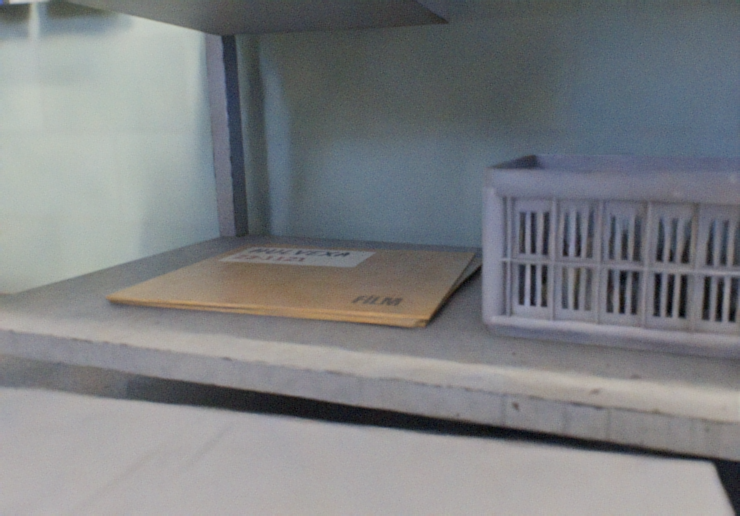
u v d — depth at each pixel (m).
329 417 0.774
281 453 0.264
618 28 0.893
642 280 0.502
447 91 0.985
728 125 0.872
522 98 0.952
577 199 0.506
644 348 0.512
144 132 1.176
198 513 0.223
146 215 1.209
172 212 1.189
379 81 1.017
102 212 1.241
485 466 0.253
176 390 0.854
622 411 0.408
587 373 0.466
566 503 0.228
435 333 0.557
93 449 0.267
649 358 0.496
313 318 0.600
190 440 0.275
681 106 0.886
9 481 0.243
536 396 0.426
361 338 0.544
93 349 0.541
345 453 0.264
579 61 0.917
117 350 0.533
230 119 1.019
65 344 0.550
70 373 0.914
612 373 0.466
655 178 0.479
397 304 0.611
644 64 0.891
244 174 1.064
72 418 0.296
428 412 0.452
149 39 1.136
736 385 0.444
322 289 0.668
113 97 1.183
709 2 0.852
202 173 1.153
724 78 0.863
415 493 0.235
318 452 0.264
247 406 0.805
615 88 0.909
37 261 1.318
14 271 1.344
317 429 0.285
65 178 1.254
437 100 0.993
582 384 0.446
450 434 0.731
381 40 1.003
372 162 1.046
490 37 0.950
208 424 0.290
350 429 0.285
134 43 1.147
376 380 0.461
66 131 1.232
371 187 1.054
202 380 0.511
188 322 0.589
